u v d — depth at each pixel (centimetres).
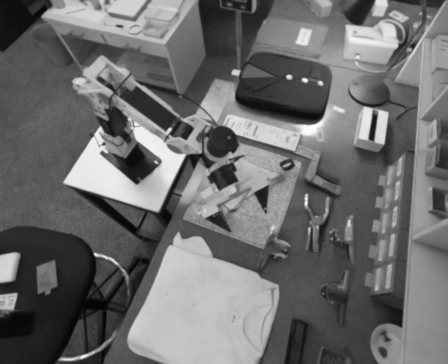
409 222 70.6
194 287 76.1
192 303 74.0
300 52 119.0
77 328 150.6
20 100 228.3
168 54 186.9
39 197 187.4
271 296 75.0
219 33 260.3
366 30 118.4
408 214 71.6
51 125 215.5
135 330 69.9
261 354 69.0
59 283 89.0
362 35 113.3
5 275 88.3
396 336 70.4
